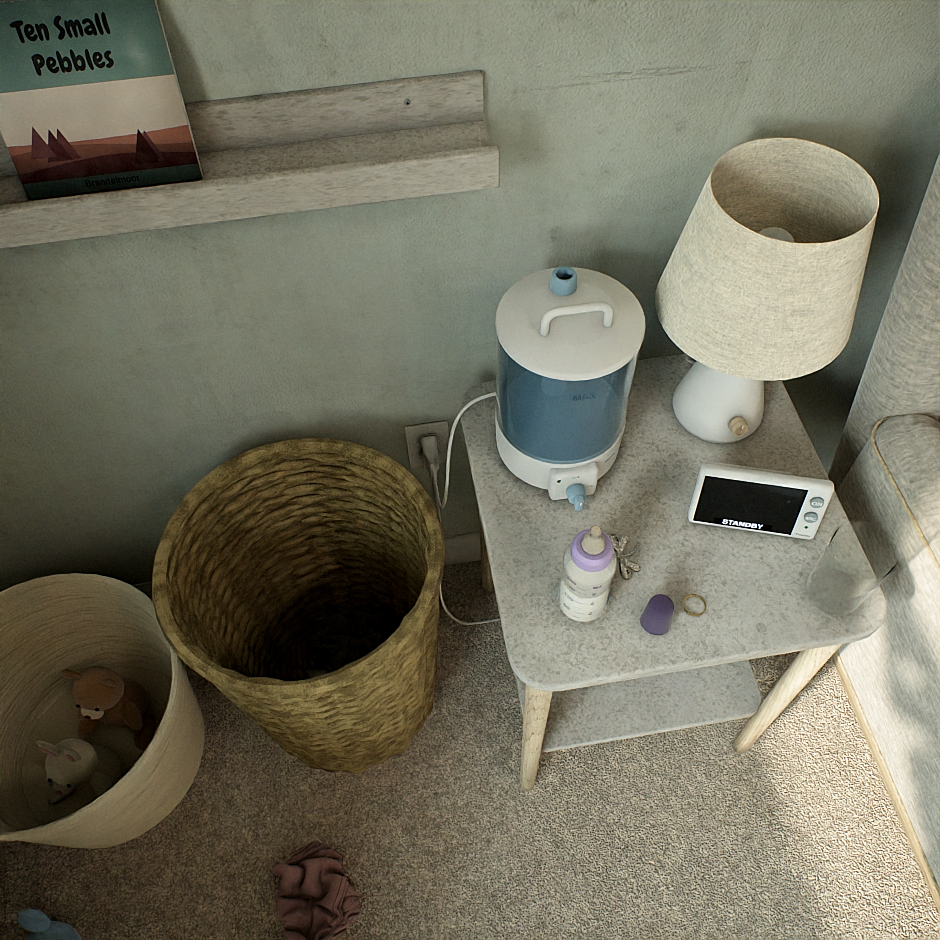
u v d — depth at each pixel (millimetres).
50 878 1406
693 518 1074
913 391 1129
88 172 838
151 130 823
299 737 1265
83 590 1408
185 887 1394
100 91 795
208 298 1066
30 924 1265
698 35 884
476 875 1395
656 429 1173
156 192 811
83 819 1205
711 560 1059
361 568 1509
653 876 1389
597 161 992
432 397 1296
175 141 832
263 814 1455
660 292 1014
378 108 880
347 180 833
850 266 873
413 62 858
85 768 1363
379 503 1318
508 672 1587
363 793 1471
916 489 1086
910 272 1052
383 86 862
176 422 1248
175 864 1414
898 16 904
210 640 1247
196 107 849
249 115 863
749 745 1454
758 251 856
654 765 1487
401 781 1481
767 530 1064
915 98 992
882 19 903
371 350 1190
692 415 1143
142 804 1327
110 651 1553
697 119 968
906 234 1174
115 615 1460
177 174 852
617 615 1020
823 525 1083
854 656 1283
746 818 1436
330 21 812
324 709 1127
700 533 1080
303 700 1076
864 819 1431
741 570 1050
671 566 1055
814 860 1397
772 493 1025
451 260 1079
